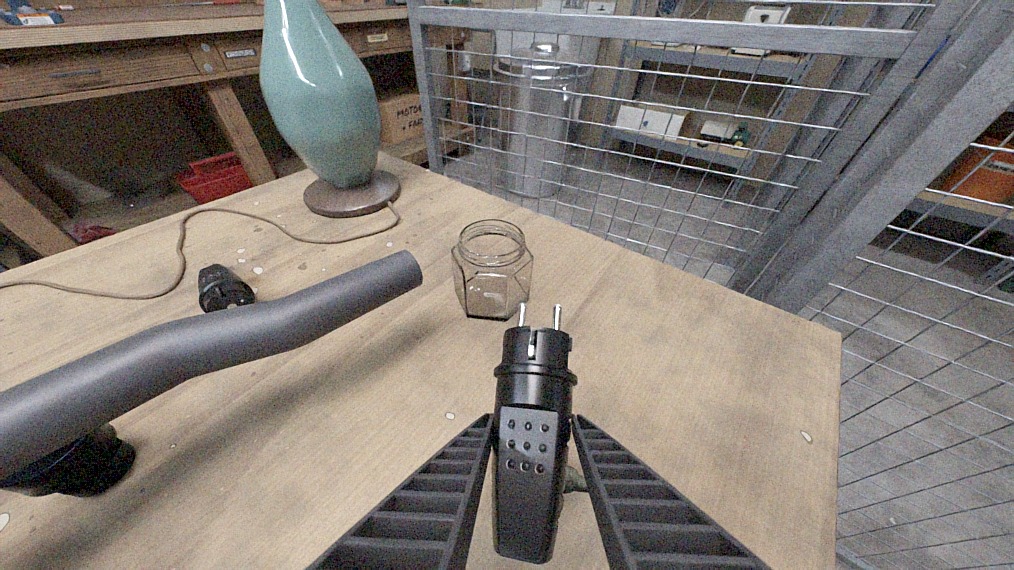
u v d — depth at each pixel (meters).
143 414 0.248
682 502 0.089
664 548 0.079
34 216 1.070
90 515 0.202
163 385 0.170
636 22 0.546
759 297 0.685
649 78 2.244
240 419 0.246
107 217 1.477
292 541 0.193
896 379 1.141
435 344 0.298
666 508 0.088
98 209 1.527
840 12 1.338
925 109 0.427
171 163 1.744
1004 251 1.697
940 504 0.867
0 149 1.271
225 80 1.281
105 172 1.578
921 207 1.493
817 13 1.652
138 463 0.223
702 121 2.191
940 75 0.406
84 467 0.193
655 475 0.102
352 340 0.301
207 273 0.330
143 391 0.163
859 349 1.233
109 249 0.396
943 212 1.461
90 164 1.531
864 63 0.996
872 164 0.482
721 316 0.327
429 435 0.239
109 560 0.186
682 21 0.519
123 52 1.040
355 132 0.394
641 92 2.319
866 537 0.814
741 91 1.989
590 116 2.630
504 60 1.638
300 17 0.331
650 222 1.867
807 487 0.217
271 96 0.358
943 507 0.862
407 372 0.277
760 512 0.206
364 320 0.318
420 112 2.225
